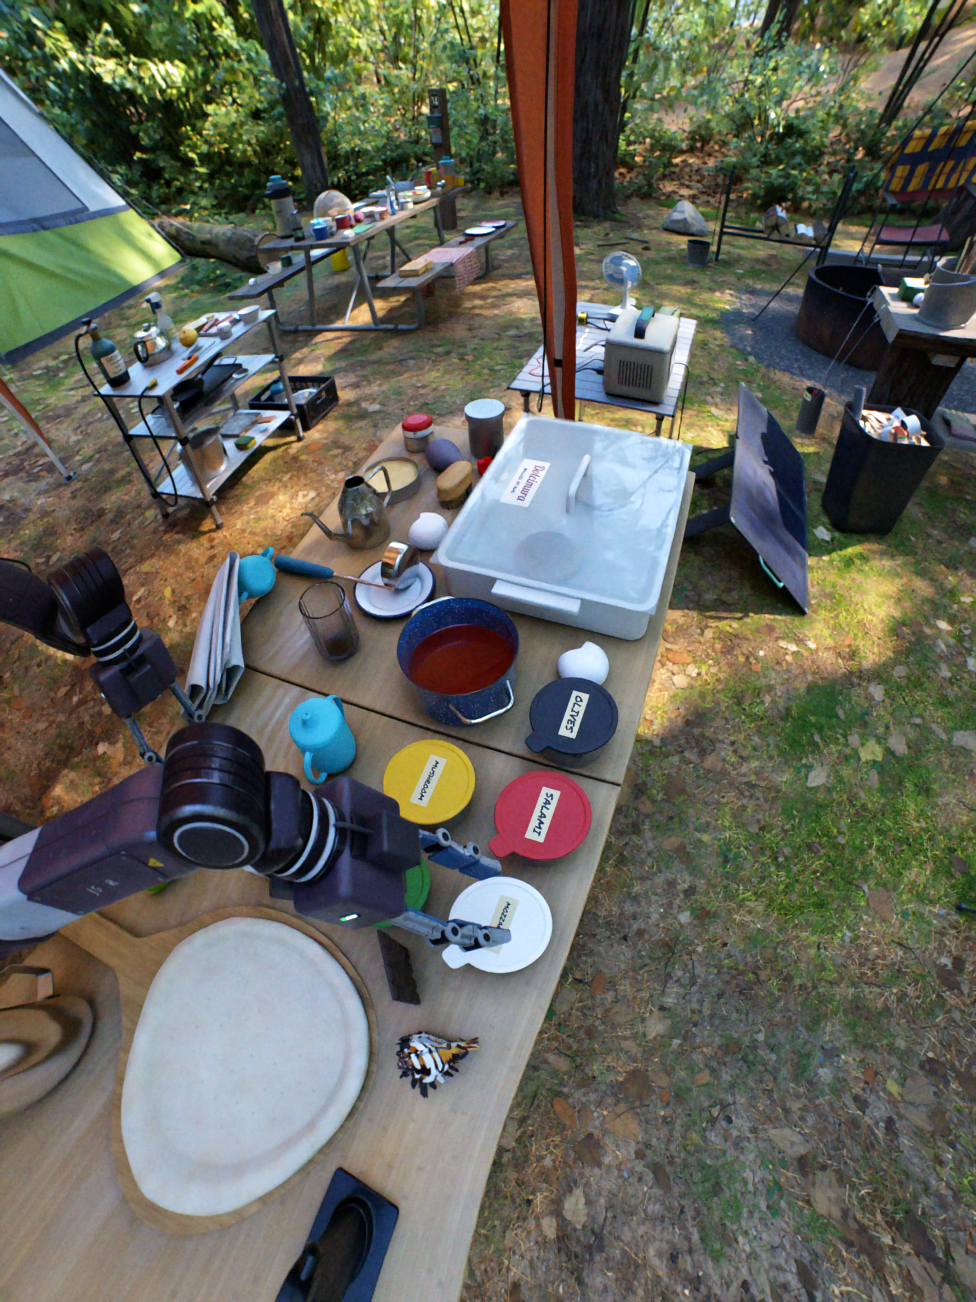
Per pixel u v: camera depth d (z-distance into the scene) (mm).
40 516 2580
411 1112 471
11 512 2632
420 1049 462
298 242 2902
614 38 4404
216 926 566
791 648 1852
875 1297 921
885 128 6927
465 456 1101
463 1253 410
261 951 563
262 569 846
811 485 2383
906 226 4003
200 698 711
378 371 3128
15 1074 443
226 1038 500
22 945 325
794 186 5925
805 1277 926
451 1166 442
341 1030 512
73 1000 511
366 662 819
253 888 623
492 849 598
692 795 1570
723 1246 941
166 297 4877
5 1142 472
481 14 12276
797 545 2059
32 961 557
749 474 1981
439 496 982
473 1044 509
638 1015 1216
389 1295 401
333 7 6849
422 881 579
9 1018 447
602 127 4844
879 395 2178
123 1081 480
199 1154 441
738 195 6568
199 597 2106
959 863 1353
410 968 558
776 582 1834
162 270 5371
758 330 3479
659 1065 1133
